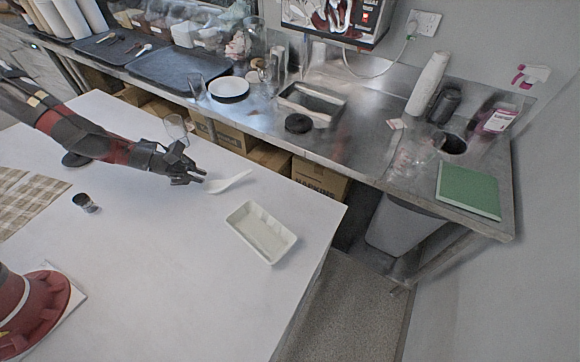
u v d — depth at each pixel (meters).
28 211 0.800
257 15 1.260
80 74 1.534
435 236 1.440
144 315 0.624
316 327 1.297
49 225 0.774
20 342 0.552
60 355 0.564
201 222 0.806
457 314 0.872
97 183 0.891
